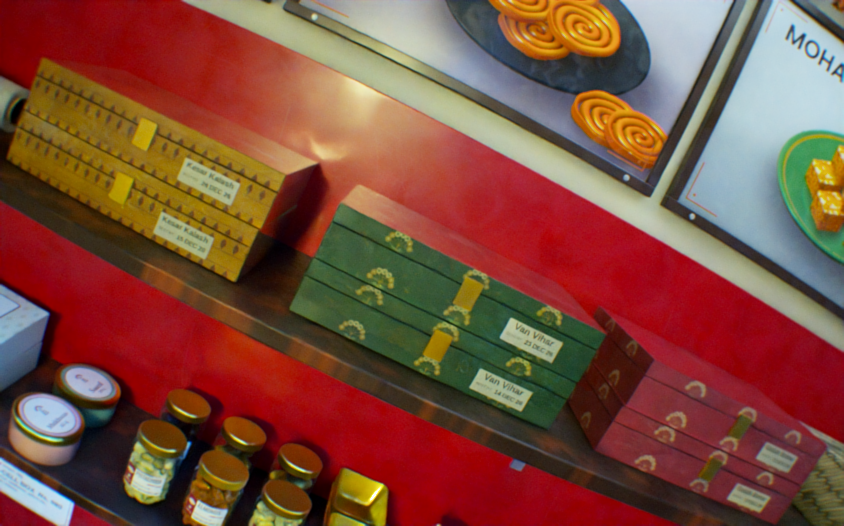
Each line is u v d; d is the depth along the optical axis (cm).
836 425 92.3
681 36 80.3
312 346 57.4
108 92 58.1
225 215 60.9
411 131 82.7
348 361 58.1
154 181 60.2
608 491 60.5
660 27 80.1
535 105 82.5
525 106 82.5
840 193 84.7
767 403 76.4
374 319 63.1
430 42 80.8
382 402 90.5
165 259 58.6
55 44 79.6
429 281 62.2
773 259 86.8
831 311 87.9
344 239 61.2
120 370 89.7
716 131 83.0
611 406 67.4
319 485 93.4
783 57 80.6
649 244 85.8
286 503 71.7
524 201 84.6
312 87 81.5
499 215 85.0
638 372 65.6
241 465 74.4
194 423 79.8
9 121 66.9
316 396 90.3
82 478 69.5
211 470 70.4
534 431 63.7
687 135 84.4
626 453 66.3
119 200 60.2
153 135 59.0
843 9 78.3
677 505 61.4
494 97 82.3
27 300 87.4
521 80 81.8
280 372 89.6
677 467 66.8
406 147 83.1
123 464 76.5
